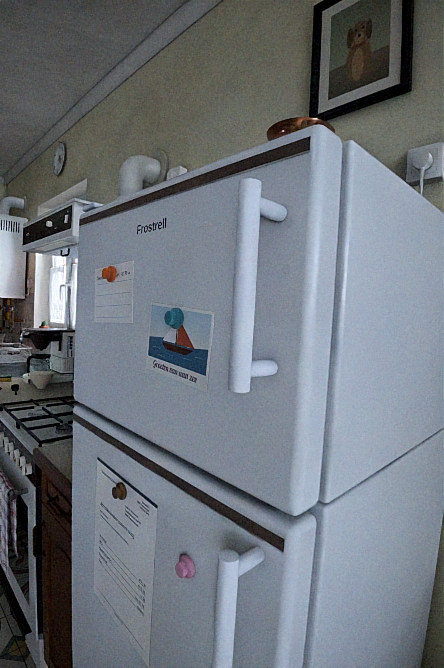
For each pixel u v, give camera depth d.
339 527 0.444
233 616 0.369
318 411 0.385
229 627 0.367
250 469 0.418
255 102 1.280
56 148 2.692
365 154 0.418
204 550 0.477
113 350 0.659
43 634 1.200
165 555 0.542
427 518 0.718
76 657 0.810
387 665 0.641
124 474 0.631
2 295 3.110
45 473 1.057
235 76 1.353
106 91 2.109
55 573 1.099
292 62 1.163
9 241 3.114
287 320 0.382
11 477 1.377
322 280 0.371
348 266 0.407
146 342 0.579
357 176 0.408
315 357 0.373
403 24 0.888
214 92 1.438
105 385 0.682
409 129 0.902
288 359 0.381
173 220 0.528
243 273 0.347
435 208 0.603
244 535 0.425
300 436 0.373
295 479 0.376
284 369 0.384
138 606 0.600
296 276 0.373
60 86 2.142
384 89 0.931
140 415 0.592
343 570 0.464
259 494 0.409
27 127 2.677
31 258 3.166
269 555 0.397
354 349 0.431
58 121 2.568
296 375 0.373
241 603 0.428
